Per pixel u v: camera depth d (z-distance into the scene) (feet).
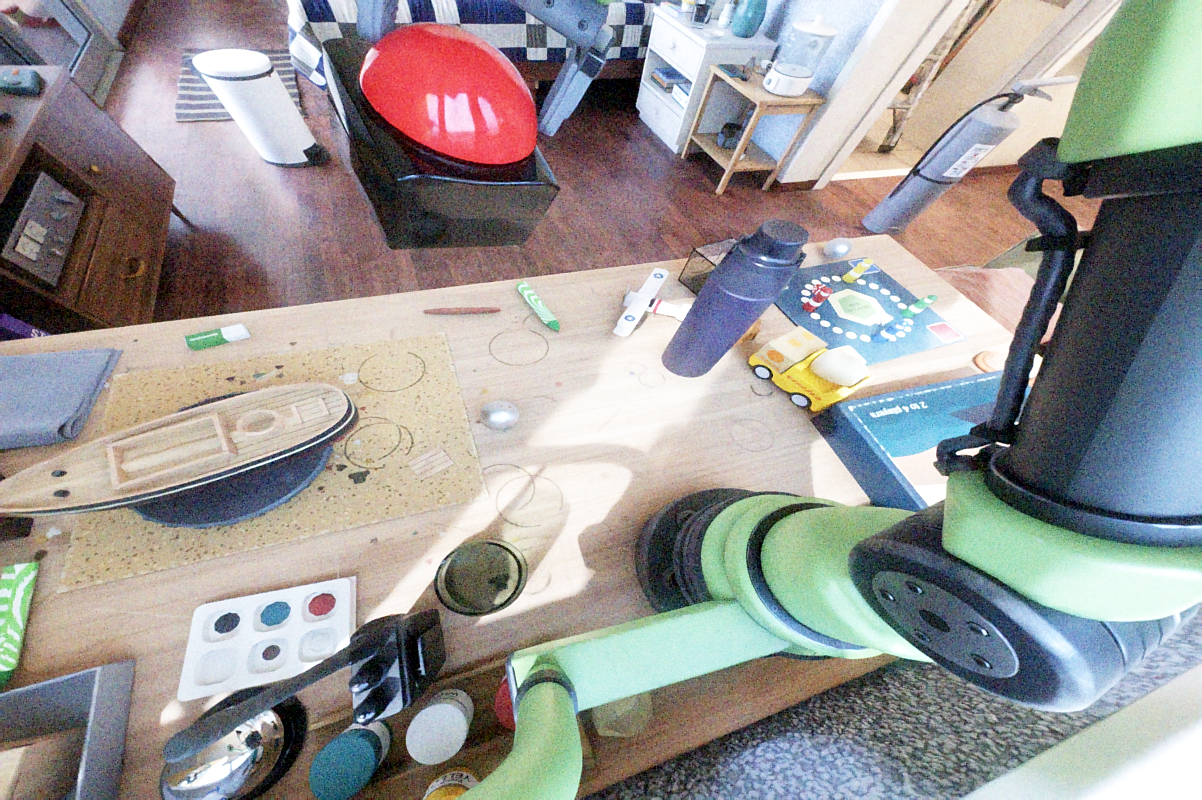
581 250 5.800
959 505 0.430
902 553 0.497
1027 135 7.627
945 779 0.818
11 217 3.119
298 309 1.765
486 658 1.136
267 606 1.140
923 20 5.019
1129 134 0.238
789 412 1.708
